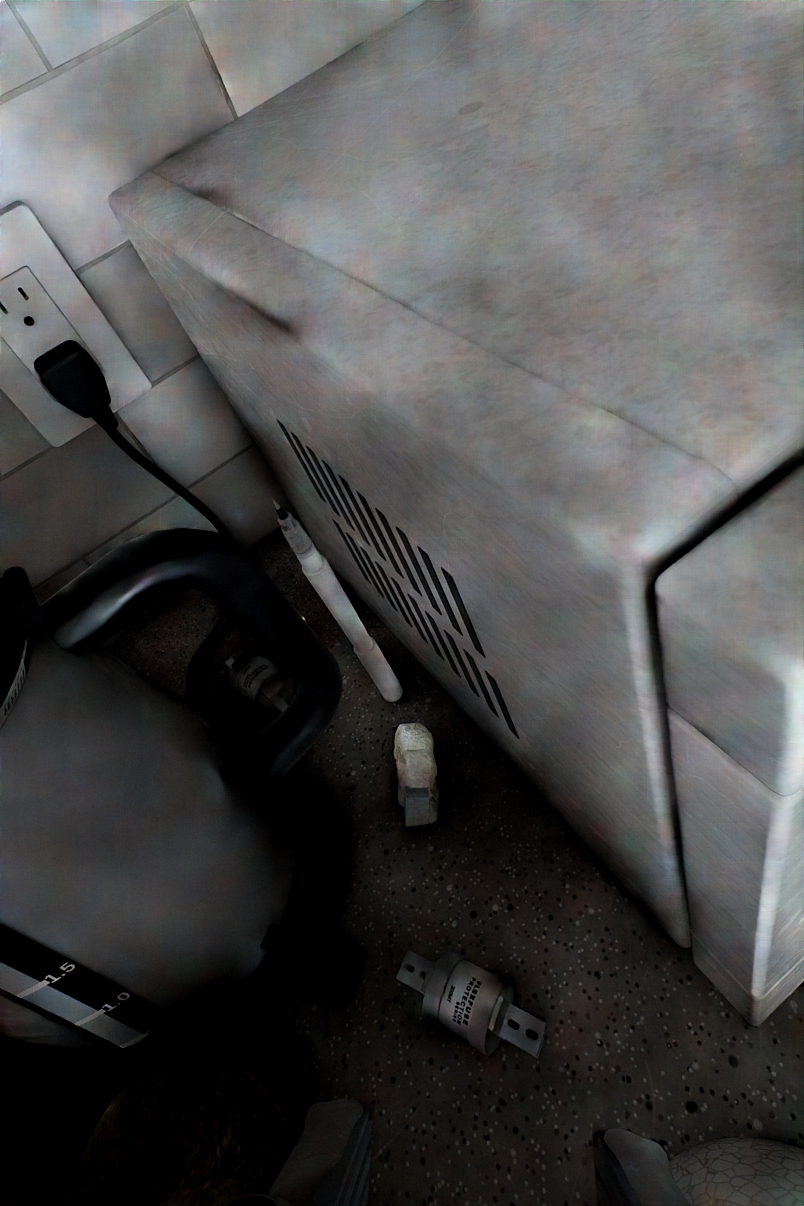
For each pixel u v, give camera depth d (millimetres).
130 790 276
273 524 576
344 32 426
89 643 275
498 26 314
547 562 156
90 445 468
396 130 280
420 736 390
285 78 421
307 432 285
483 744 410
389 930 365
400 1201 302
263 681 449
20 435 443
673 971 319
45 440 452
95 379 417
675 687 142
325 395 226
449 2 356
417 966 335
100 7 366
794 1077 290
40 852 249
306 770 409
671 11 264
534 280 188
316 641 347
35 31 359
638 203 195
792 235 166
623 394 151
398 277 211
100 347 433
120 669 301
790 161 185
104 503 493
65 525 487
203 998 322
